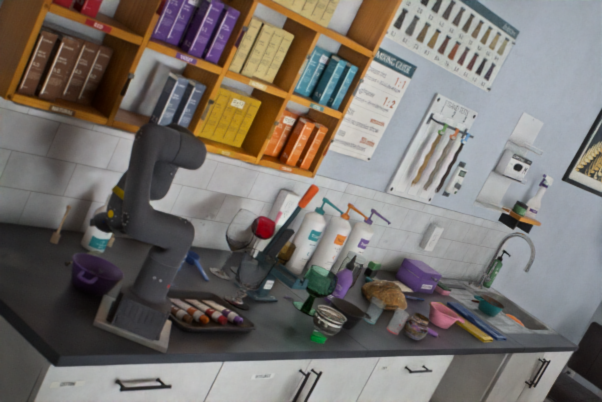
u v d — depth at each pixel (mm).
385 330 3343
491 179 4478
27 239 2446
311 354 2781
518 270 5347
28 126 2365
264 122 2886
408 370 3367
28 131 2373
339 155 3450
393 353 3200
